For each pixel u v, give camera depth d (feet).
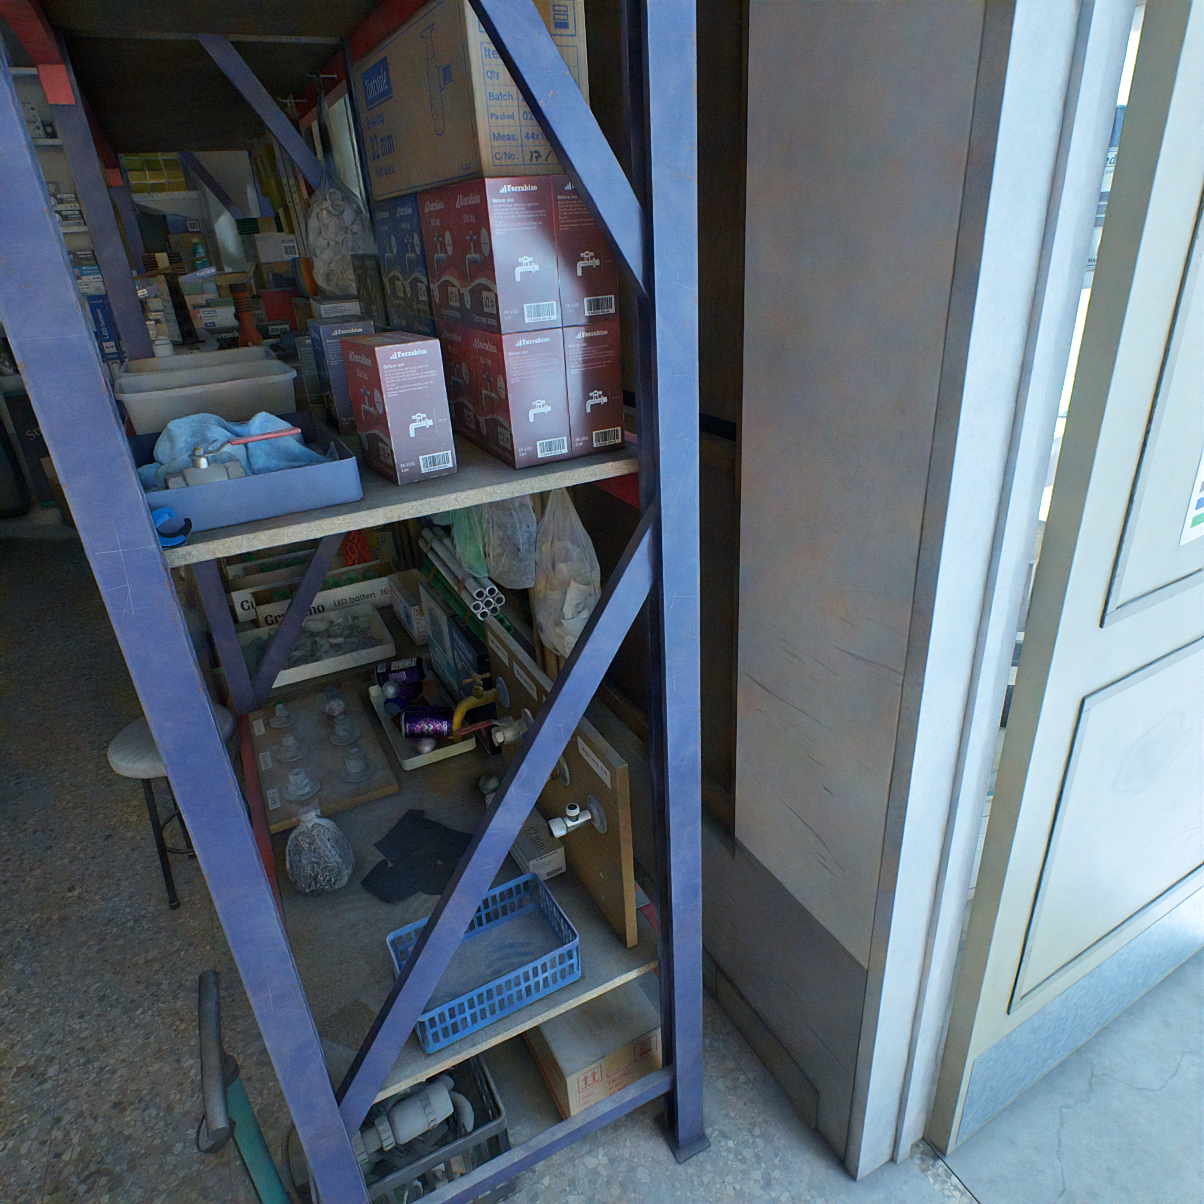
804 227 2.978
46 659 10.723
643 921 4.374
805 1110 4.655
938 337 2.567
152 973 5.945
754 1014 4.984
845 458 3.083
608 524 5.659
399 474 2.825
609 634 3.069
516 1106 4.879
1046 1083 4.811
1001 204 2.321
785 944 4.448
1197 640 3.666
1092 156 2.414
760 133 3.065
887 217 2.631
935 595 2.845
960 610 2.937
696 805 3.582
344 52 5.358
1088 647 3.181
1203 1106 4.637
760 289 3.287
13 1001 5.795
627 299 4.654
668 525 2.951
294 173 7.303
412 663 6.349
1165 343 2.694
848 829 3.655
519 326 2.746
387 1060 3.357
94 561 2.140
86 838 7.371
